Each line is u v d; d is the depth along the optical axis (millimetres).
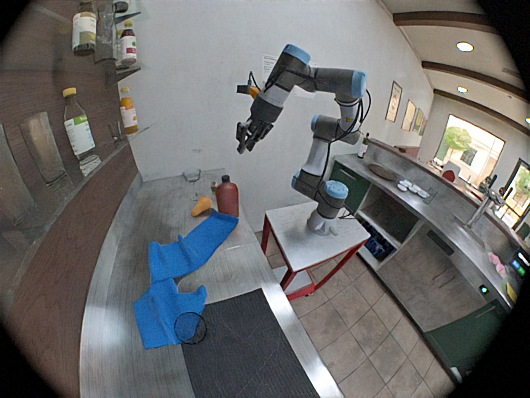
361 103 281
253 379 161
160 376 129
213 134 915
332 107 1115
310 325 795
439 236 486
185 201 726
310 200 1728
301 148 1241
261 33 634
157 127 751
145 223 572
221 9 480
